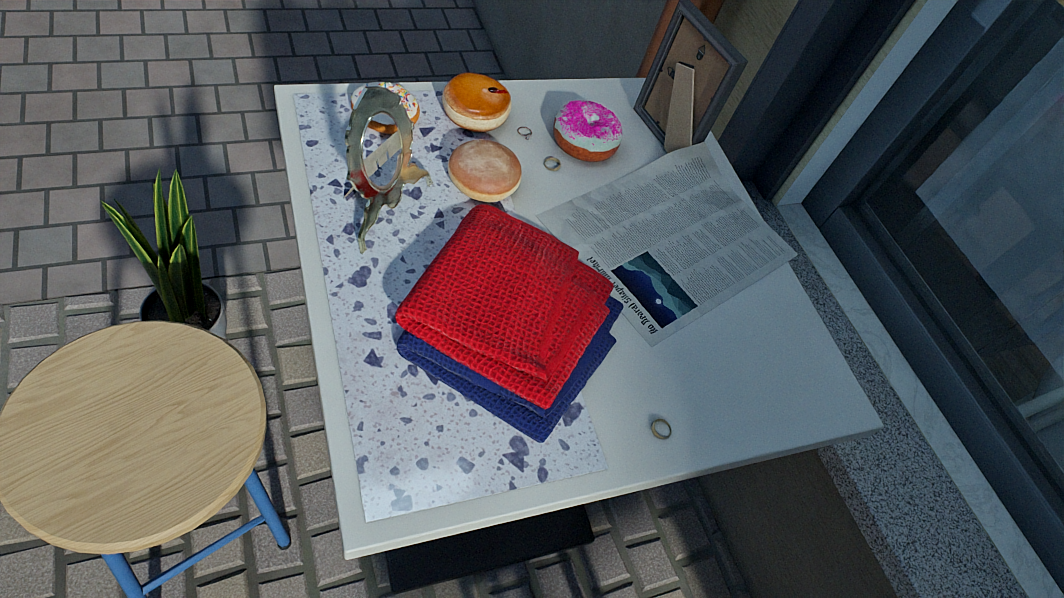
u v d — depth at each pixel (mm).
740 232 931
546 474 681
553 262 794
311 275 754
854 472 924
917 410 1006
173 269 1205
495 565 1320
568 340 740
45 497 843
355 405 680
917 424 992
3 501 835
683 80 924
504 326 718
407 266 785
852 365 1028
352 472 644
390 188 788
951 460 969
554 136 949
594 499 696
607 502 1474
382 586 1291
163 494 873
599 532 1434
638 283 843
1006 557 901
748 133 1029
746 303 863
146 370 957
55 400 909
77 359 945
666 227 907
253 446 929
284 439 1404
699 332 822
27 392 908
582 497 679
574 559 1392
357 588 1276
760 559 1370
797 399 797
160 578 1068
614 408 740
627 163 962
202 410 942
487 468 672
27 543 1210
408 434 674
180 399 944
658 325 814
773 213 1179
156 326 996
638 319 813
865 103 1026
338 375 695
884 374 1032
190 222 1179
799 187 1165
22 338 1406
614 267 849
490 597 1318
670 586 1402
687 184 963
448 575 1291
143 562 1227
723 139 1084
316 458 1393
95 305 1479
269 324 1542
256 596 1238
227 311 1533
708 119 907
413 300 701
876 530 895
